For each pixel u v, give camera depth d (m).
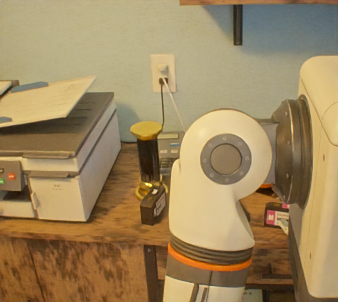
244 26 1.203
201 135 0.428
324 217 0.367
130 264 1.048
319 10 1.153
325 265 0.387
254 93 1.289
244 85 1.282
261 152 0.425
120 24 1.247
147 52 1.275
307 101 0.431
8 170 0.974
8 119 0.997
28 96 1.159
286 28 1.189
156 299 1.089
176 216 0.458
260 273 1.008
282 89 1.271
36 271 1.114
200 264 0.447
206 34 1.228
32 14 1.265
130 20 1.238
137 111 1.366
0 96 1.233
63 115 0.964
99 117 1.112
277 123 0.436
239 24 1.113
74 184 0.973
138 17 1.231
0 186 0.980
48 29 1.281
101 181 1.135
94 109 1.142
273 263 0.990
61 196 0.994
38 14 1.263
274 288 1.025
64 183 0.975
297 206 0.491
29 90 1.210
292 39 1.201
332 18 1.158
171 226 0.471
